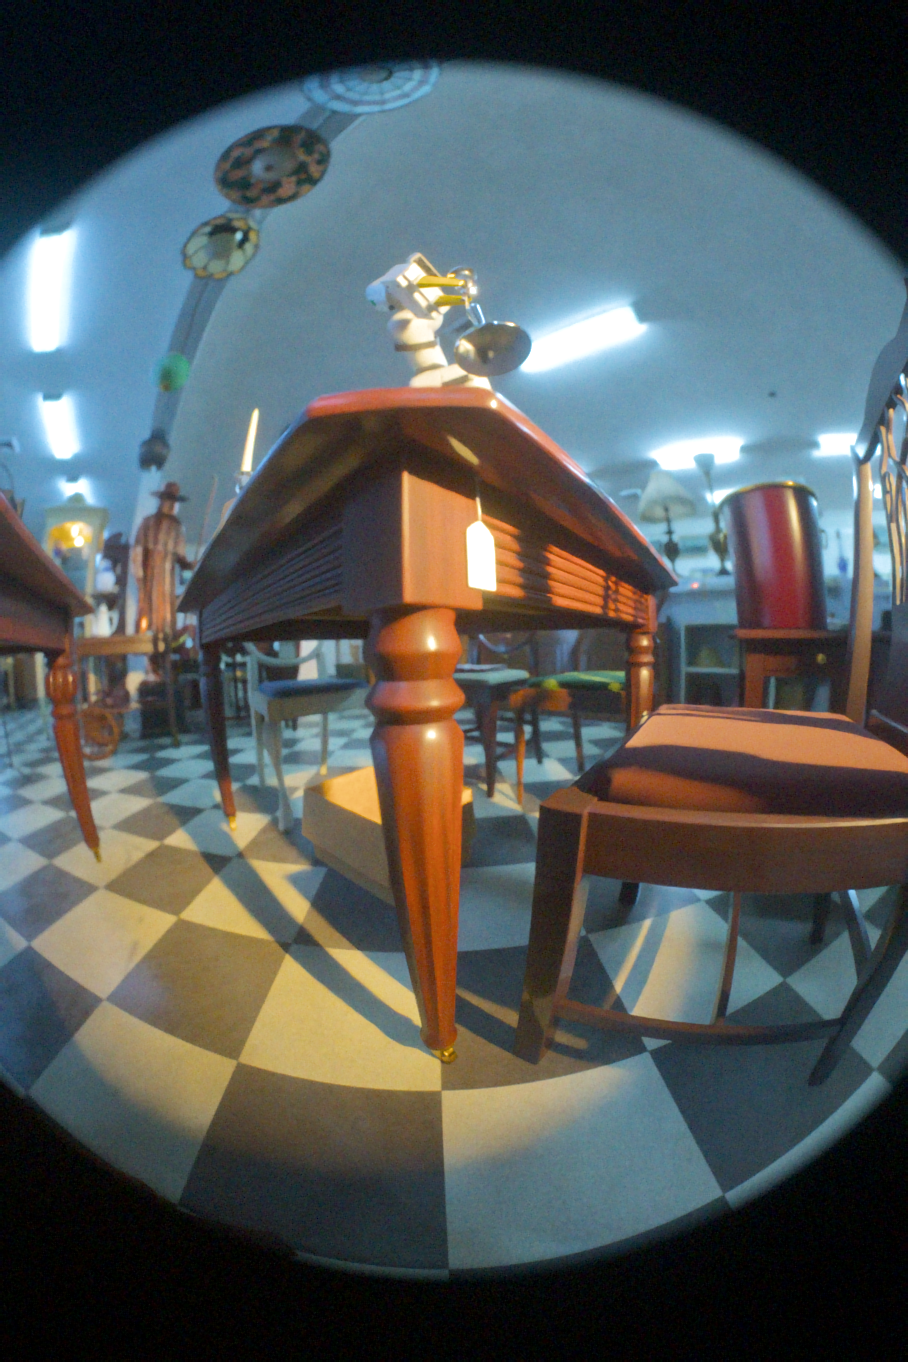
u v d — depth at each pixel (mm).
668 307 1502
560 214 893
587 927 596
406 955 295
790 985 262
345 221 948
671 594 2487
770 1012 234
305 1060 289
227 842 925
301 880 787
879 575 1242
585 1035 335
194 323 1185
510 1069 293
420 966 285
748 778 227
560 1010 293
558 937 282
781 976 292
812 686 1736
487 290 1681
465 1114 219
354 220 953
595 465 4541
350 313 1841
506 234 1129
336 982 469
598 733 2238
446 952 288
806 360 1321
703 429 3098
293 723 2548
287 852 917
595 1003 397
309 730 2595
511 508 345
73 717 619
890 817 121
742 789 224
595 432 3663
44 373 878
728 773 241
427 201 858
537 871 297
